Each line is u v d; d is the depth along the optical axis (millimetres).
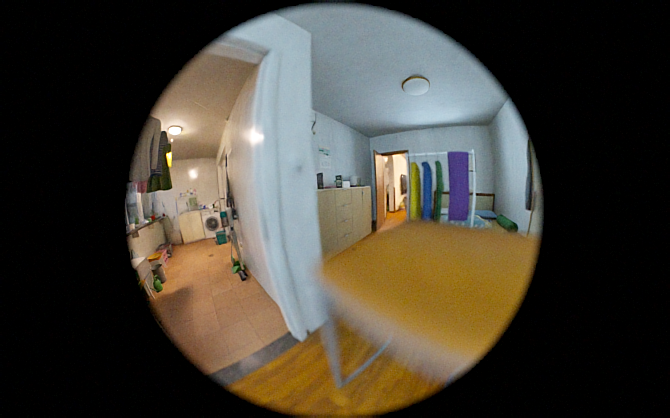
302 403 305
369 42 712
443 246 271
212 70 666
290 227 735
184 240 2537
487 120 1475
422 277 185
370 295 168
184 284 1154
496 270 133
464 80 841
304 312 827
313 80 1321
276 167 644
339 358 646
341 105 2012
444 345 74
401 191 6131
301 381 460
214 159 3511
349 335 845
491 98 871
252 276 1663
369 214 3019
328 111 2205
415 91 1332
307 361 619
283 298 723
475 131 1919
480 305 93
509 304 65
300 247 794
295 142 713
